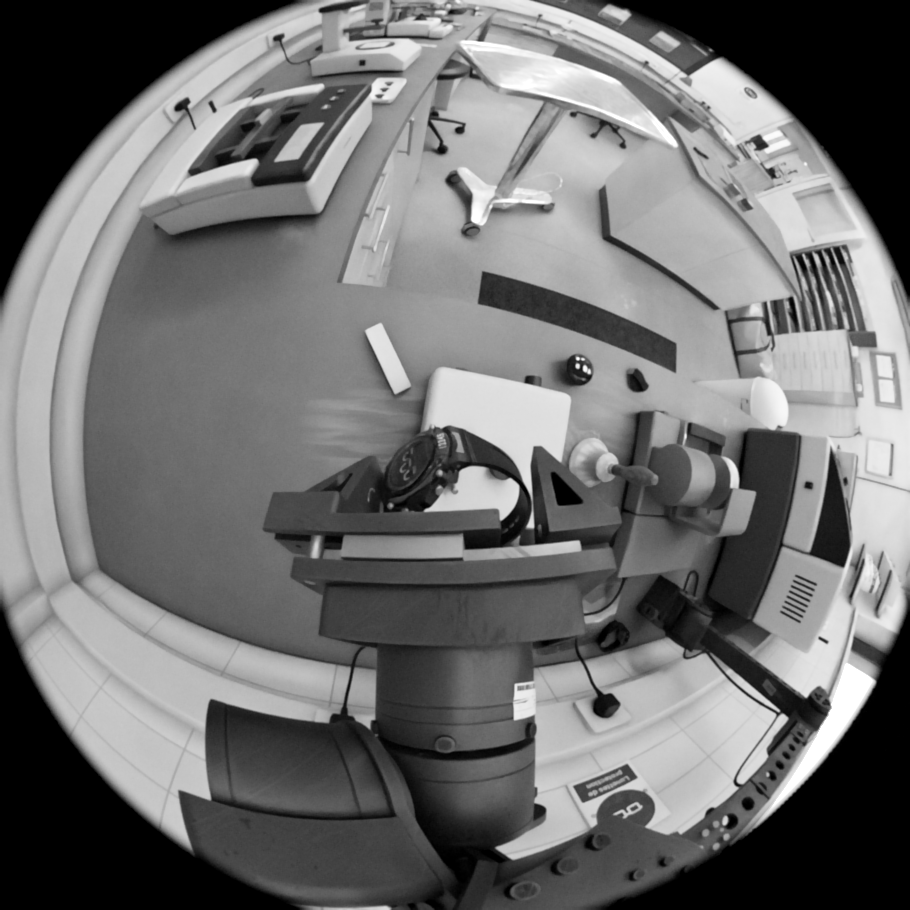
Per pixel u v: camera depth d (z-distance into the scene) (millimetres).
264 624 424
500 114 1147
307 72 240
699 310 1550
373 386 417
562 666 529
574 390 469
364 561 90
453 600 84
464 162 1186
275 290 372
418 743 59
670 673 410
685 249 1107
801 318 1270
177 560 382
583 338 462
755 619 402
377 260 843
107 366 303
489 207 1154
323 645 447
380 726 69
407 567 88
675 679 387
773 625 337
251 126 202
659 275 1462
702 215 778
